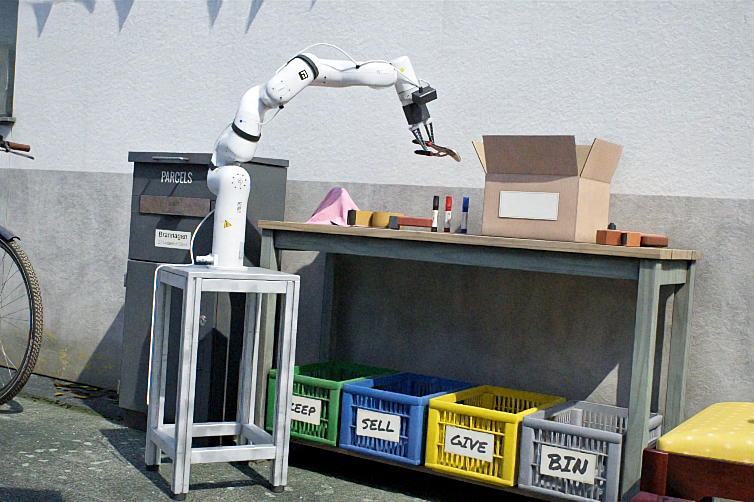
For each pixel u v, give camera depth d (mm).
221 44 3759
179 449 2594
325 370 3360
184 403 2594
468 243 2635
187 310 2582
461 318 3167
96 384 4127
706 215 2741
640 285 2384
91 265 4154
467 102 3165
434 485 2951
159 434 2784
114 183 4082
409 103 2963
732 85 2706
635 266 2403
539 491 2529
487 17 3128
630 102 2866
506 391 2997
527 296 3039
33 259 4367
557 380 2981
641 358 2380
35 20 4381
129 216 4029
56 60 4297
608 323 2894
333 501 2697
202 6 3817
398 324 3299
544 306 3007
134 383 3368
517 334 3056
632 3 2866
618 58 2887
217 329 3188
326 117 3478
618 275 2427
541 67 3023
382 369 3253
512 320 3066
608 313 2894
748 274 2677
